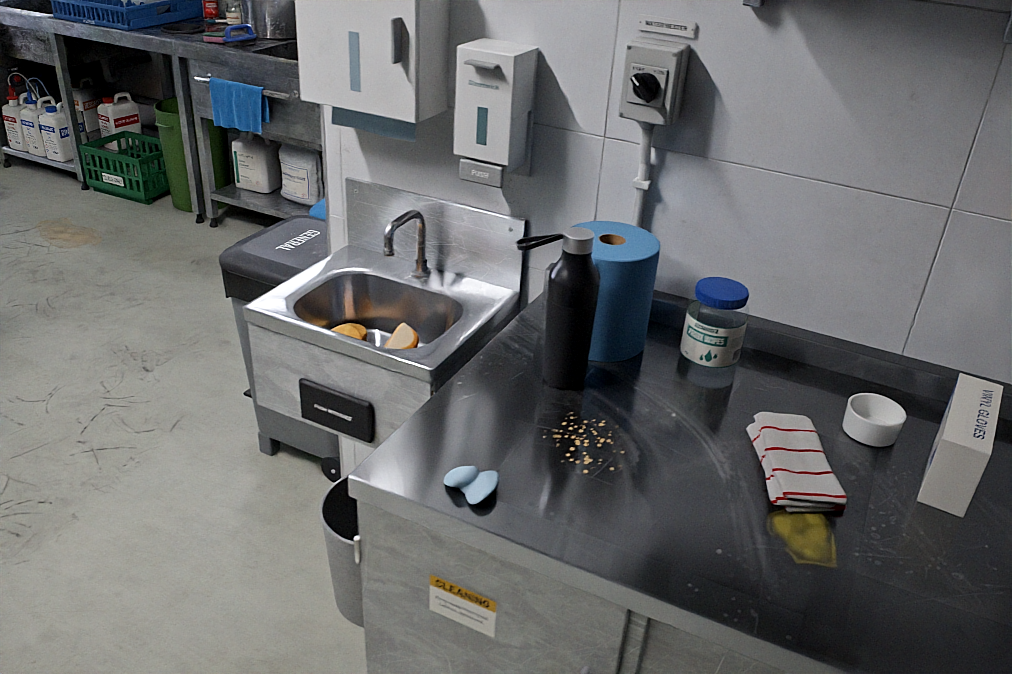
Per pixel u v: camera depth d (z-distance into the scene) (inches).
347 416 64.54
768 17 52.74
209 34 142.10
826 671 37.93
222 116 138.90
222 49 136.15
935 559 43.88
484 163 62.13
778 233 58.62
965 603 41.30
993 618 40.54
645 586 41.21
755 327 61.04
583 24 58.23
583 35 58.58
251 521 92.00
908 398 57.17
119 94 175.84
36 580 82.88
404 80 60.92
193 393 111.91
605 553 43.00
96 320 126.57
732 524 45.39
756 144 56.58
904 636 39.32
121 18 147.58
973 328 55.46
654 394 55.82
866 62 51.37
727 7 53.57
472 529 44.35
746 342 61.82
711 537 44.44
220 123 140.28
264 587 84.10
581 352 54.33
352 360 62.40
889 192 54.12
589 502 46.28
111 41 146.29
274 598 82.98
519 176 65.82
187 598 82.26
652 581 41.52
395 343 66.62
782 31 52.74
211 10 158.24
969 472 45.54
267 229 94.21
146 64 185.47
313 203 149.93
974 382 50.82
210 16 158.71
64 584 82.70
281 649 77.83
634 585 41.23
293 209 149.50
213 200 155.49
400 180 71.08
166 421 106.35
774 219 58.31
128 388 111.99
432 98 63.30
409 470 47.73
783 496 46.39
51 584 82.58
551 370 55.23
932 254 54.60
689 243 61.94
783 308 60.88
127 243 150.08
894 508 47.23
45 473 96.52
